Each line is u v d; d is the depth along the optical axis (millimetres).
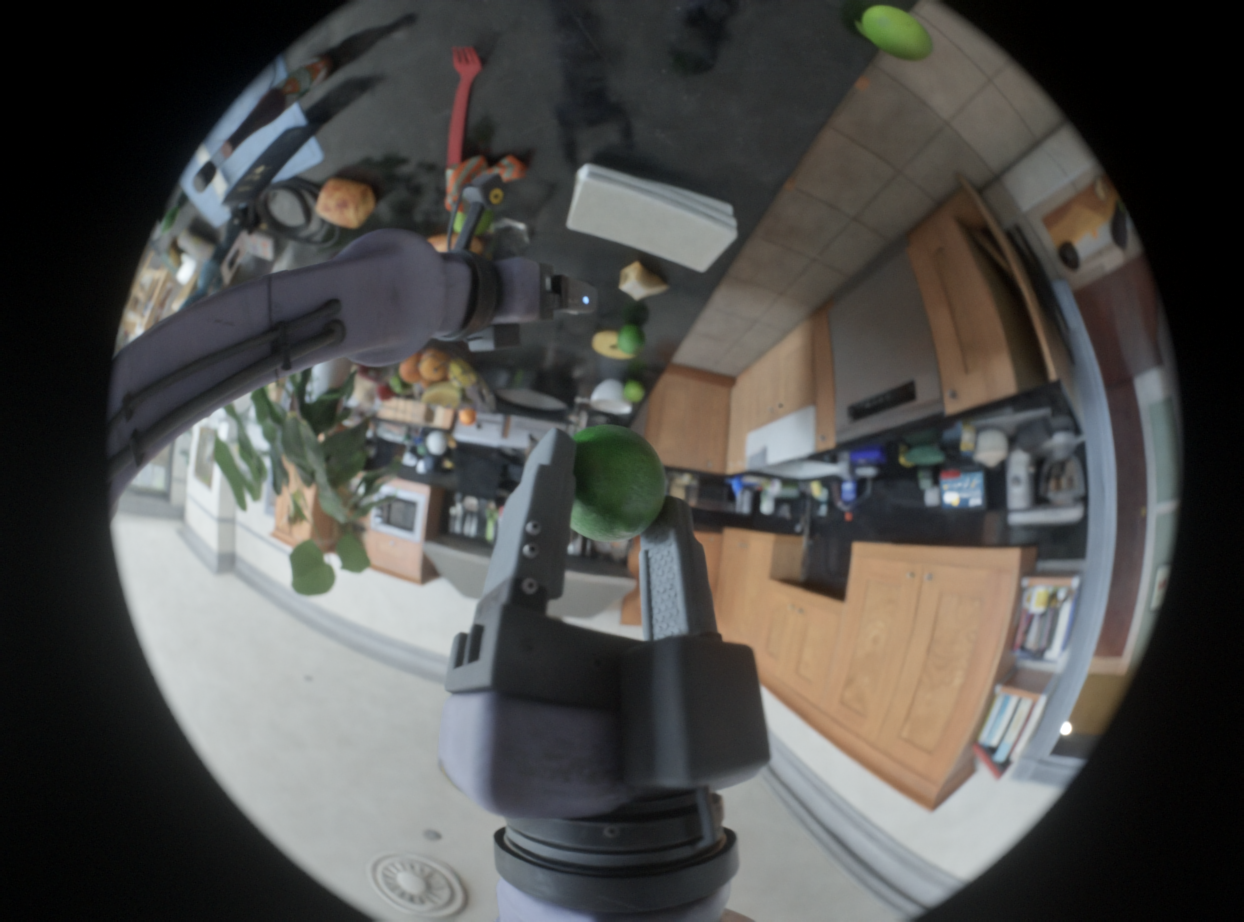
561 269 471
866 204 907
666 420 2623
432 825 696
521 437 2397
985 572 709
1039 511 566
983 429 690
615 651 76
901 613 1058
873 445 1124
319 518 1995
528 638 64
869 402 1177
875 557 1311
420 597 2577
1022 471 664
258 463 343
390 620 2458
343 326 107
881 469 1497
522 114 201
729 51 124
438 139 210
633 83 171
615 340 670
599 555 2948
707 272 443
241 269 271
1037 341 664
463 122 192
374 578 2497
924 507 1341
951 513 1157
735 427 2570
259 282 57
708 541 3144
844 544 1924
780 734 1892
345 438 488
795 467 2307
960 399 729
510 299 219
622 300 544
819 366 1563
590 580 2383
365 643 2286
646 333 647
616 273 472
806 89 142
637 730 57
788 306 1751
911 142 531
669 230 325
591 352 761
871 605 1256
